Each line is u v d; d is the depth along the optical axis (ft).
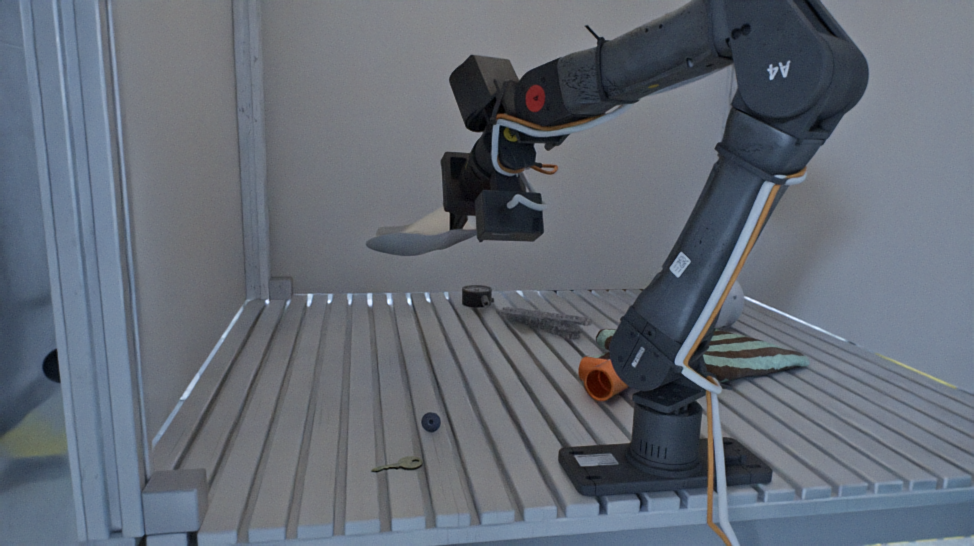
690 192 4.508
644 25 1.869
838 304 3.568
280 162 4.021
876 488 2.045
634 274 4.561
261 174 3.891
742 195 1.709
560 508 1.933
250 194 3.923
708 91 4.385
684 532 1.996
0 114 1.988
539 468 2.162
